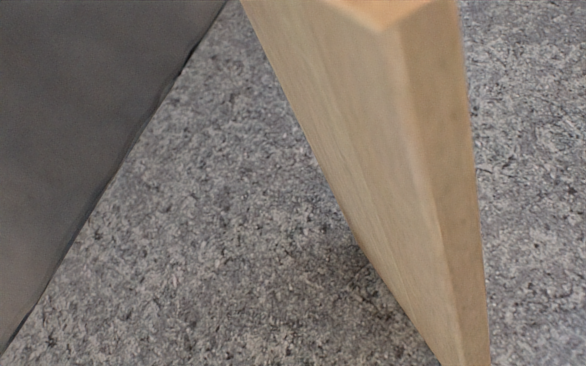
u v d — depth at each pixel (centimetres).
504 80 42.5
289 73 19.3
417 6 7.7
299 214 40.7
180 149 52.5
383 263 27.0
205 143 51.7
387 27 7.6
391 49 8.0
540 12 46.8
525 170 35.9
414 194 11.5
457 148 10.4
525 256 31.7
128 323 39.6
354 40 9.1
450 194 11.5
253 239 40.7
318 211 40.2
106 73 52.2
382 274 31.4
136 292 41.4
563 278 29.8
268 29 17.9
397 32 7.7
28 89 42.9
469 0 52.0
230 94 56.1
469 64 45.4
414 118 9.2
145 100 57.9
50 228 46.9
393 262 22.6
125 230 47.1
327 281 35.7
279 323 34.8
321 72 13.5
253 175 45.8
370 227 23.2
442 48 8.4
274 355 33.4
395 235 17.6
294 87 20.2
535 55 43.2
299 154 45.5
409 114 9.1
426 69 8.5
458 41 8.5
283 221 40.9
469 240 13.4
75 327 41.2
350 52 9.8
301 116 23.7
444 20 8.0
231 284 38.5
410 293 23.3
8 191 42.3
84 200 50.6
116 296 41.9
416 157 10.1
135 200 49.5
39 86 44.0
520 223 33.3
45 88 44.6
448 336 19.5
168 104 59.3
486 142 38.8
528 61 43.0
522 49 44.3
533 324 28.7
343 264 36.1
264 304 36.3
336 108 14.4
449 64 8.7
